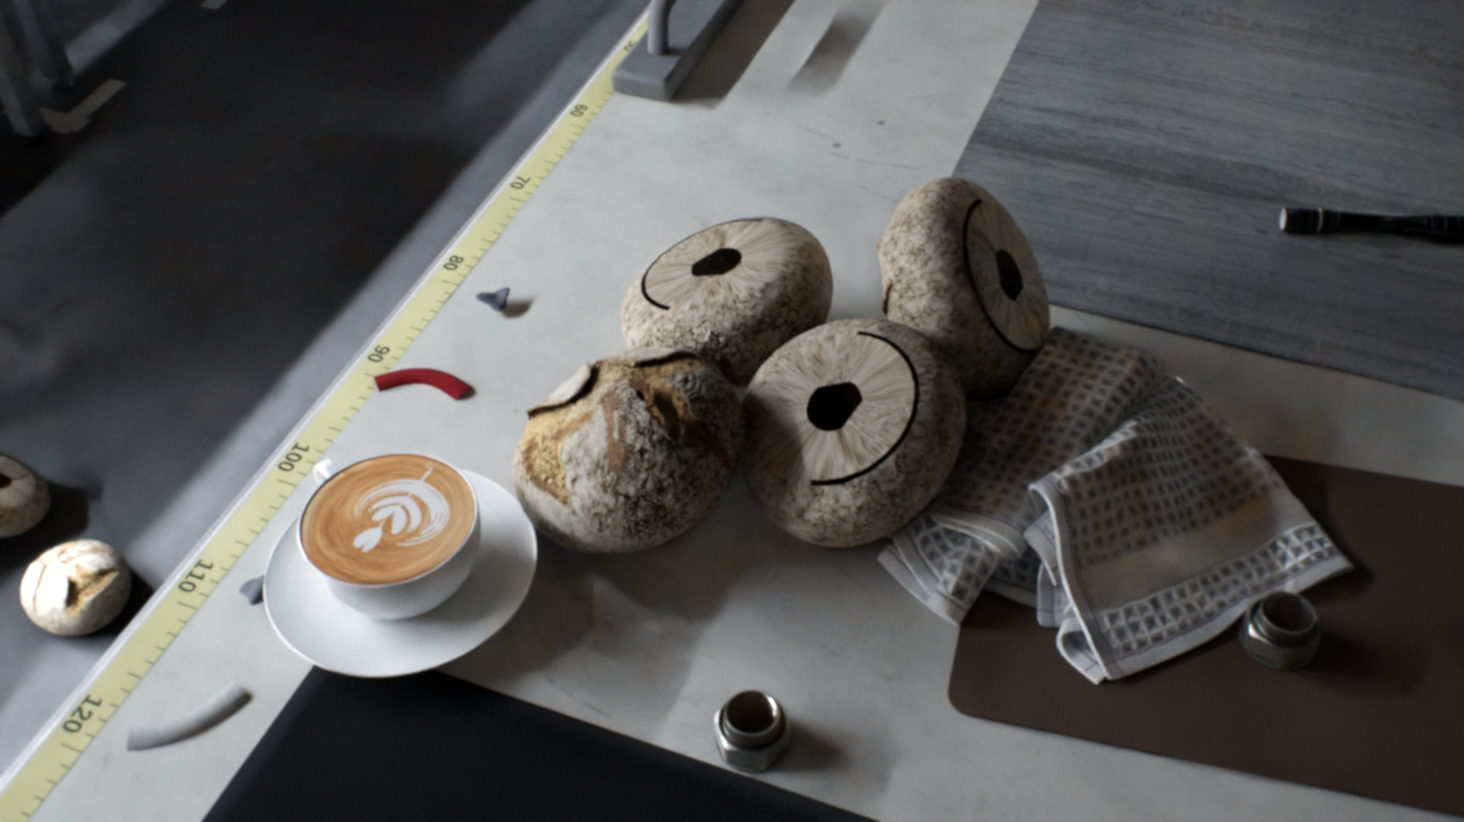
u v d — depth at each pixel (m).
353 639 0.832
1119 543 0.839
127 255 2.503
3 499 2.021
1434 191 1.092
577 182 1.135
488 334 1.018
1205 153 1.132
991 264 0.910
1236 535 0.865
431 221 2.543
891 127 1.173
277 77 2.869
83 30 3.010
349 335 2.348
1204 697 0.796
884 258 0.917
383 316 2.377
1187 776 0.768
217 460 2.167
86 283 2.455
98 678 0.829
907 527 0.861
